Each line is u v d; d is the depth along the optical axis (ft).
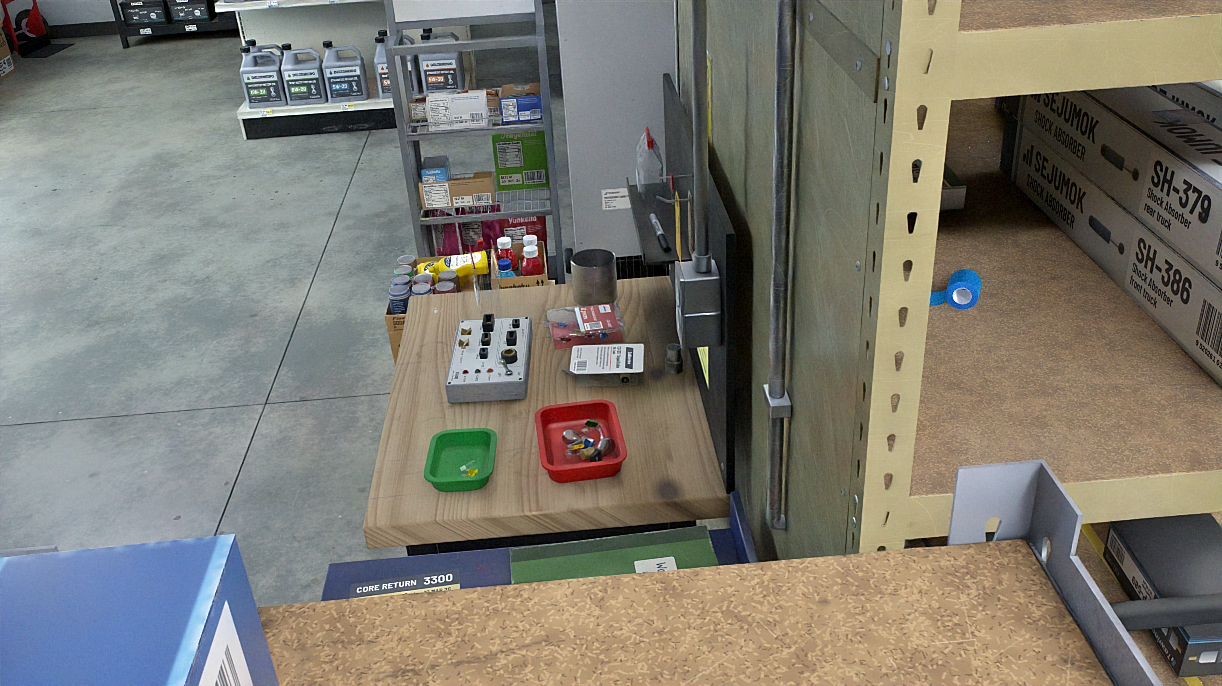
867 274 2.668
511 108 11.527
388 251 14.574
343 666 1.436
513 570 4.473
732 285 4.399
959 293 3.826
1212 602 3.266
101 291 13.987
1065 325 3.647
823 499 3.381
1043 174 4.422
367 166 17.490
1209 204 3.263
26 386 11.983
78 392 11.809
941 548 1.571
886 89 2.380
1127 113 3.802
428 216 12.905
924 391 3.347
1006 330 3.640
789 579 1.532
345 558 9.180
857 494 2.947
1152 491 2.957
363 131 19.045
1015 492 1.545
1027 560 1.539
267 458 10.524
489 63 22.442
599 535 5.187
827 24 2.827
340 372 11.870
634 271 11.781
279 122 18.862
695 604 1.499
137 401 11.578
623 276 11.802
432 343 6.315
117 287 14.065
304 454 10.548
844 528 3.131
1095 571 4.382
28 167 18.366
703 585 1.531
